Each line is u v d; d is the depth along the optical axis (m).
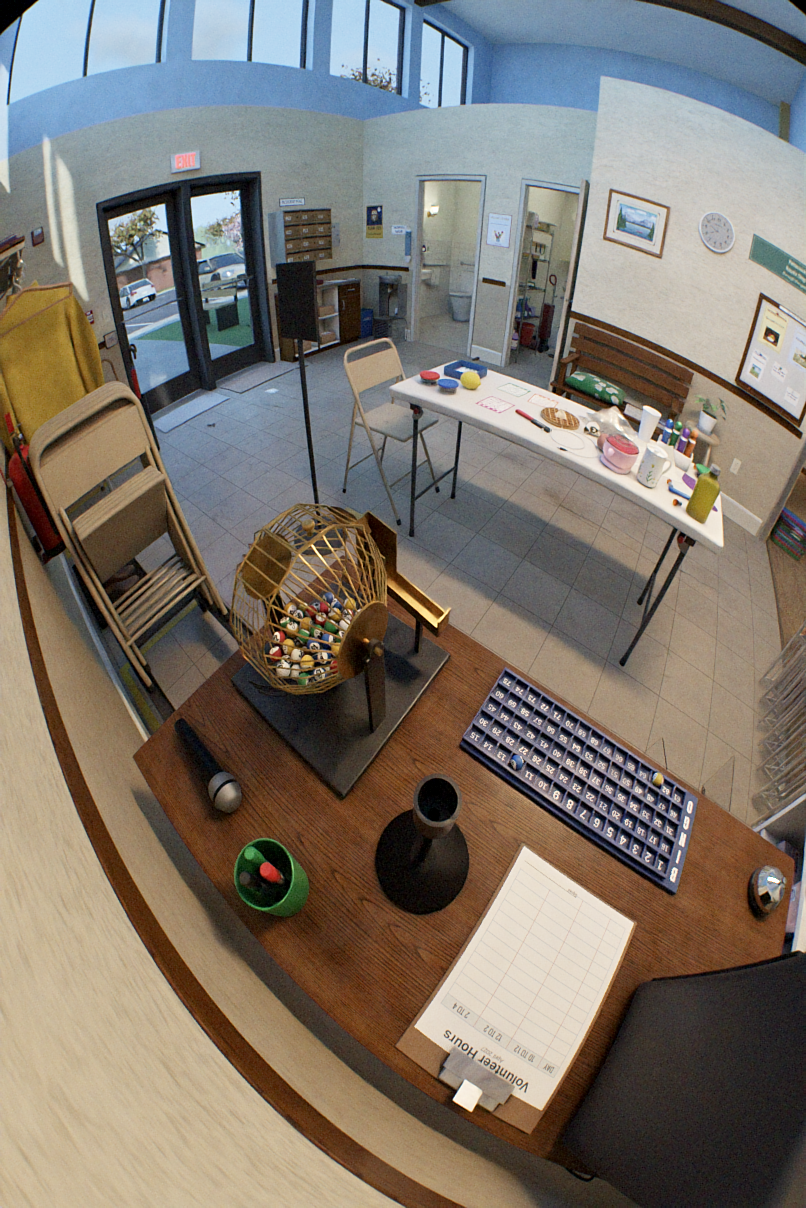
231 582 1.881
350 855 0.514
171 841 0.626
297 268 1.179
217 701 0.649
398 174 3.353
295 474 2.513
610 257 2.154
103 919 0.219
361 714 0.639
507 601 1.873
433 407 1.512
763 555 2.364
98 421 0.931
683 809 0.541
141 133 1.419
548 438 1.344
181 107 1.499
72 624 1.061
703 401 2.132
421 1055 0.351
